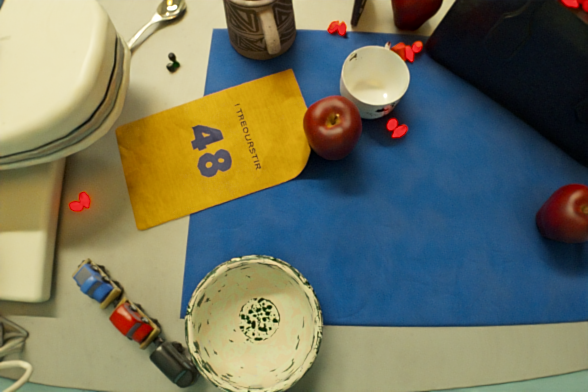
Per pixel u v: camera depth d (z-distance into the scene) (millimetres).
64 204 458
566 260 442
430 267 440
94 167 470
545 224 411
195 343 364
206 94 495
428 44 489
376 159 473
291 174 464
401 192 463
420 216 455
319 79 501
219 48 513
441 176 468
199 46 515
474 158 474
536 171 471
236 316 424
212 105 490
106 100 363
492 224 453
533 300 430
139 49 515
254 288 429
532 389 375
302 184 465
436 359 415
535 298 430
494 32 390
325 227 451
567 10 311
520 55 395
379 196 461
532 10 333
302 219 454
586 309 426
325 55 511
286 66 506
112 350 415
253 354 408
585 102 377
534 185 466
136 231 450
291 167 467
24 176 426
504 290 433
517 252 444
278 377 369
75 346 415
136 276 437
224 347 401
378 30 523
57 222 439
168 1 528
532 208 458
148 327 391
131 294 431
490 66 442
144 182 464
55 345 414
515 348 417
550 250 445
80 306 427
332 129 391
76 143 373
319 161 472
